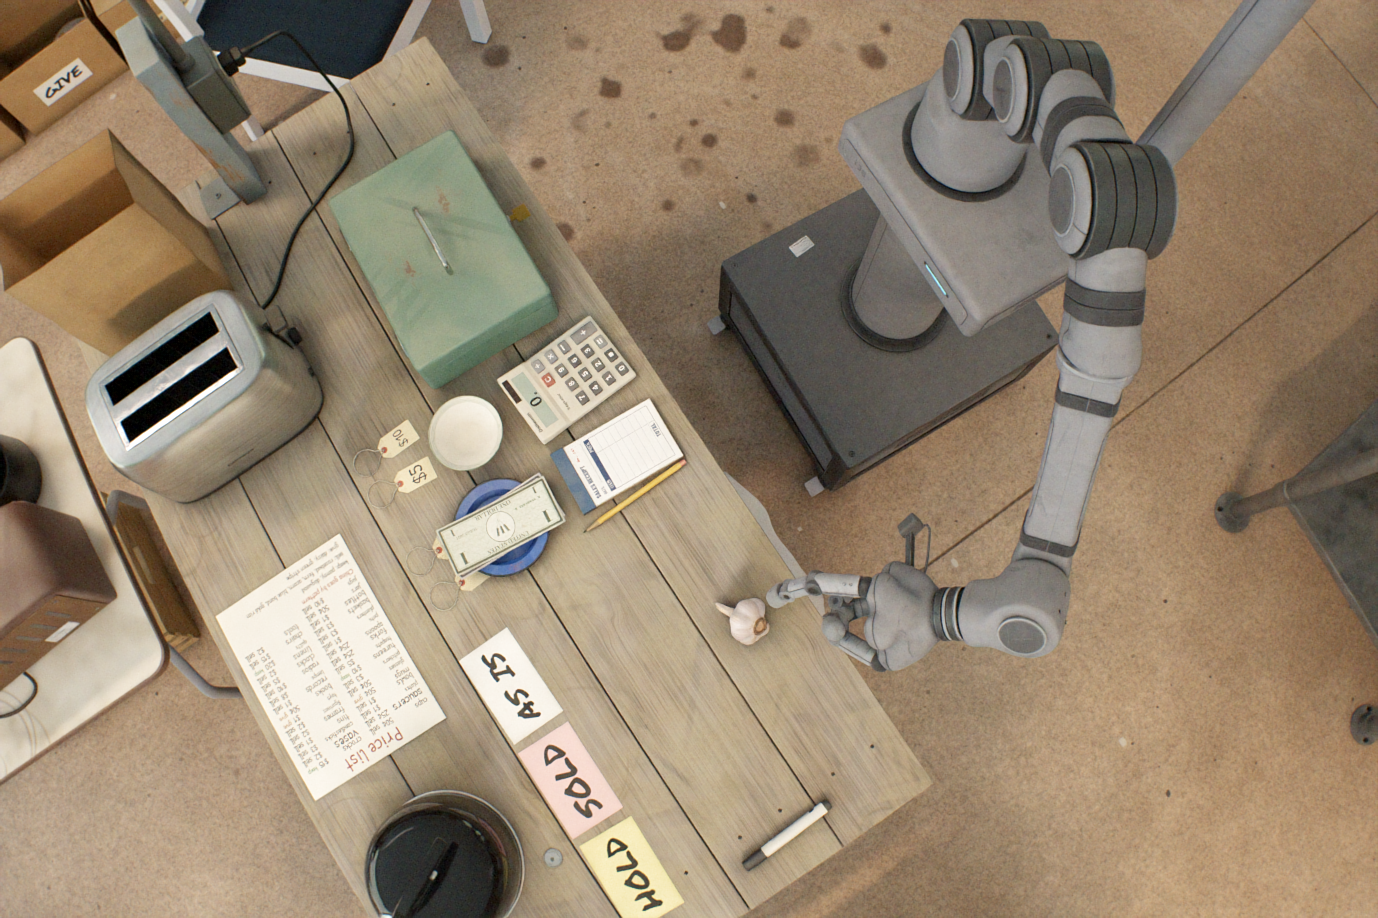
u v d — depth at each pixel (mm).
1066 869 1917
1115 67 2353
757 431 2143
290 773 1222
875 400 1844
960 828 1944
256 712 1241
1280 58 2367
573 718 1237
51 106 2315
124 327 1276
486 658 1255
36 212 1150
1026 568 1029
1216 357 2170
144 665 1313
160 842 1947
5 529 1185
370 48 1861
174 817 1961
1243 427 2130
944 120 1191
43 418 1402
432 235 1267
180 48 1120
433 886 1088
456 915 1081
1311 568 2051
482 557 1268
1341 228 2247
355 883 1189
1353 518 1821
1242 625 2026
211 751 1995
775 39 2373
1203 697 1992
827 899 1916
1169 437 2127
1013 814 1947
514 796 1215
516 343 1353
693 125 2317
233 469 1278
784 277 1902
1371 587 1787
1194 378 2159
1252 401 2144
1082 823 1938
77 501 1370
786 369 1868
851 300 1869
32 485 1338
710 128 2315
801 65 2354
